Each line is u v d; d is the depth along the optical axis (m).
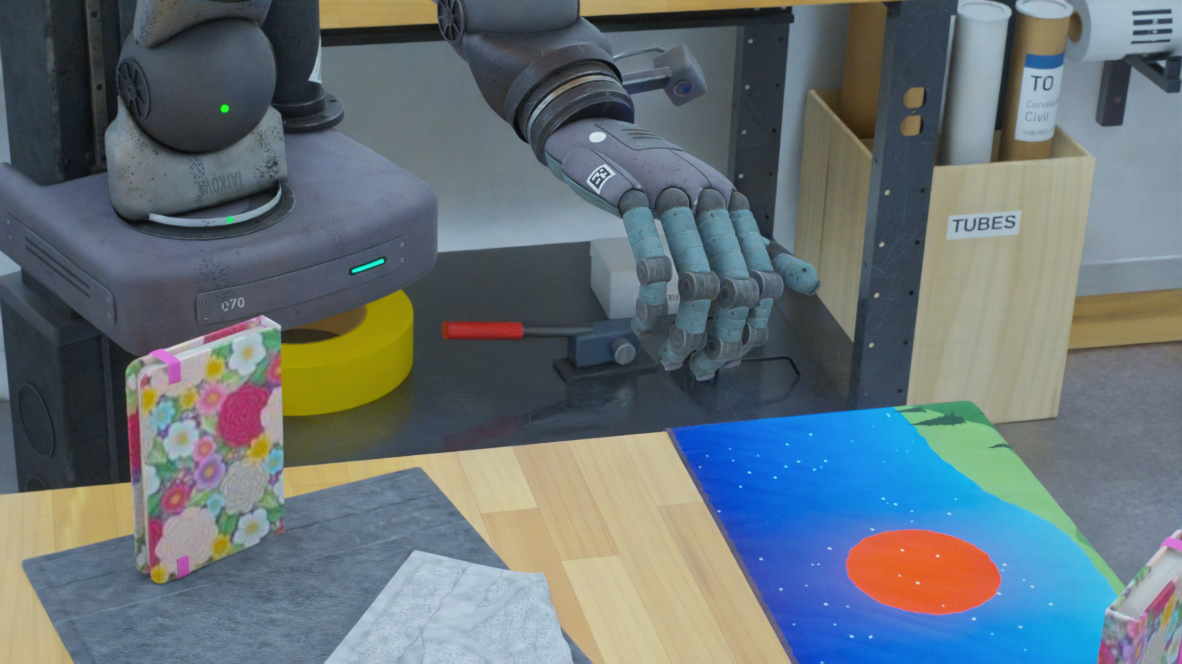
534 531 1.545
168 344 1.632
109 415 1.850
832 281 3.562
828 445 1.665
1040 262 3.448
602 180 1.115
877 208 2.920
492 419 3.021
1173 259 3.956
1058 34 3.330
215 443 1.449
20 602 1.446
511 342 3.226
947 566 1.522
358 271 1.700
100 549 1.498
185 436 1.428
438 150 3.521
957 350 3.486
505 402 3.064
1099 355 3.800
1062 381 3.710
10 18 1.731
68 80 1.712
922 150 2.896
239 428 1.459
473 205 3.580
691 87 1.267
